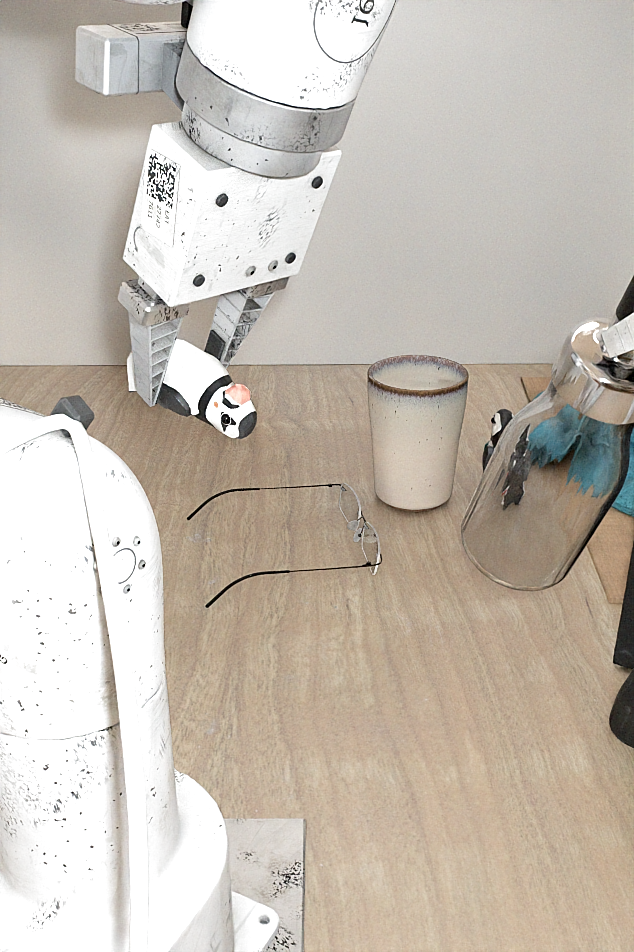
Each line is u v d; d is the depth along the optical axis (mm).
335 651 750
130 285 500
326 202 1180
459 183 1170
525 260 1209
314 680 720
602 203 1179
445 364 936
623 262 1209
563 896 555
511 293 1227
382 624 779
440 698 702
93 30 464
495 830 597
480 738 666
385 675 725
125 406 1156
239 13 403
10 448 372
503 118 1139
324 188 503
